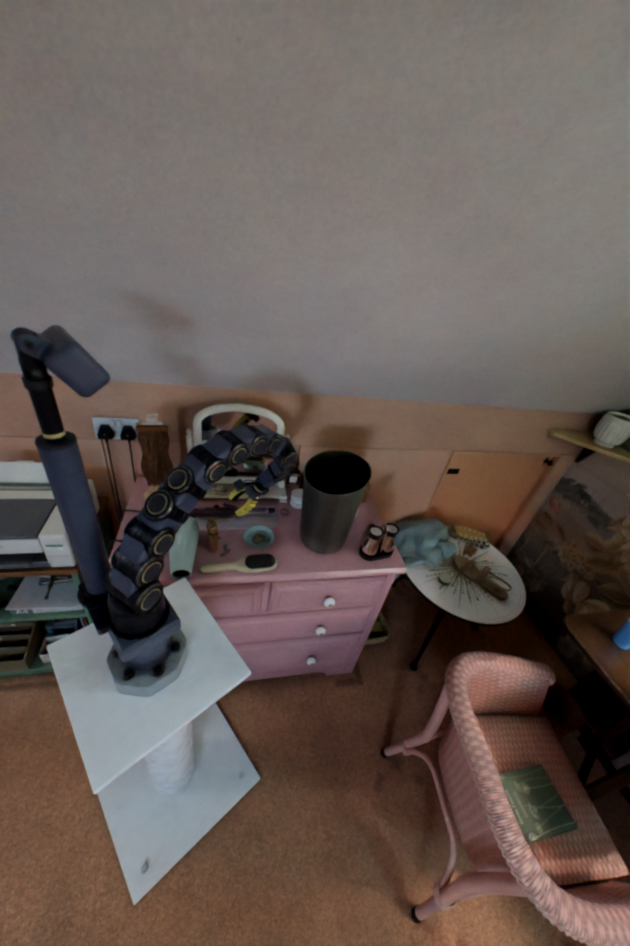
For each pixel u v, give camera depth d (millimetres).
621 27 317
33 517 1075
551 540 1944
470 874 933
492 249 590
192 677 805
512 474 1852
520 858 726
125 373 1114
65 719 1353
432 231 551
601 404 1509
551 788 1035
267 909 1053
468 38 324
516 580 1653
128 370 1090
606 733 1363
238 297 718
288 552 1186
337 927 1046
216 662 839
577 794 1059
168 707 750
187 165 441
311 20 311
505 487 1904
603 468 1682
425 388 1283
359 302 740
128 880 1050
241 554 1149
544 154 431
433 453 1623
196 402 1271
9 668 1390
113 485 1413
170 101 371
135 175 453
